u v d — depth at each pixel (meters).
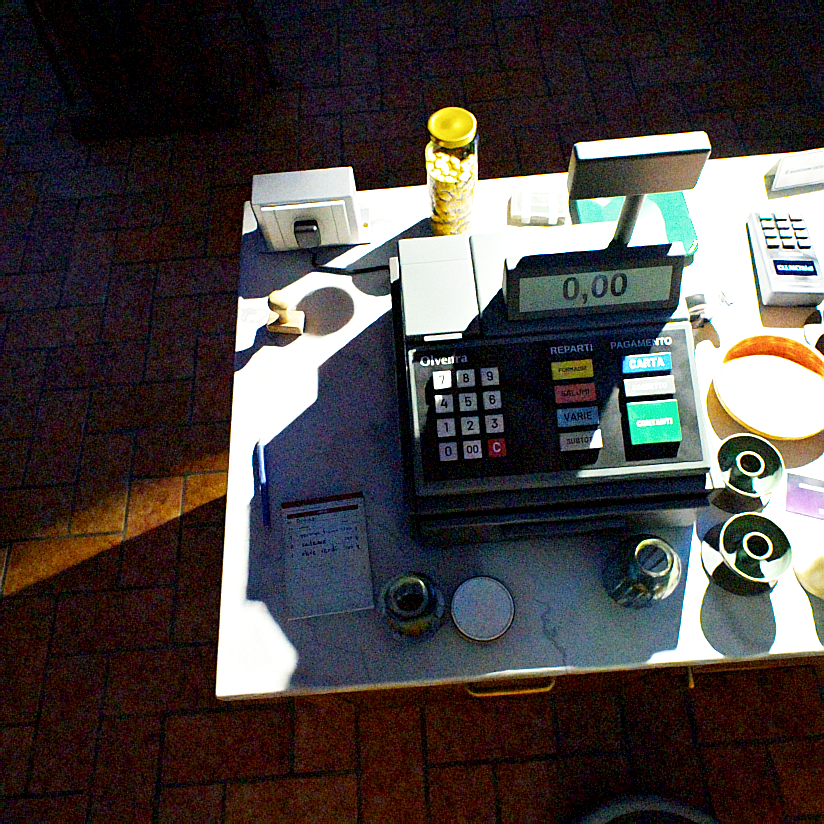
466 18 2.745
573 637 0.805
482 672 0.793
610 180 0.730
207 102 2.605
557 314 0.788
